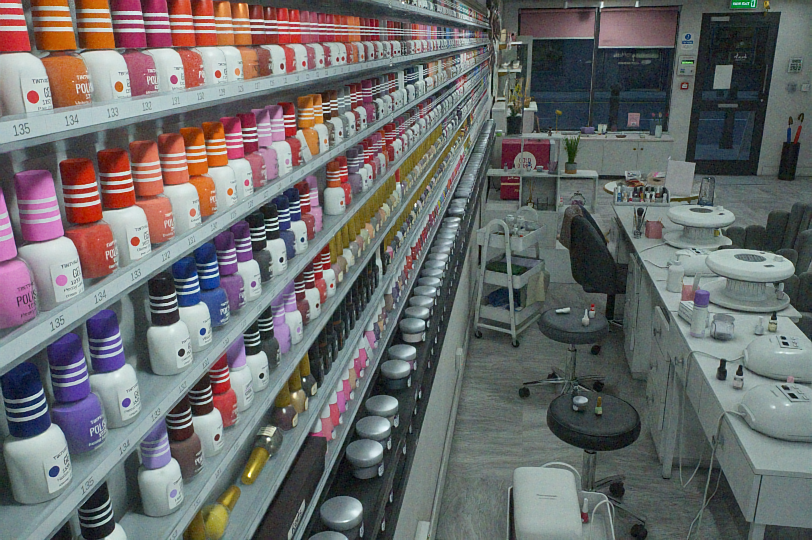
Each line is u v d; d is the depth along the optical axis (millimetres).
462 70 2765
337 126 905
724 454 2094
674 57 9300
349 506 893
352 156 1029
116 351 420
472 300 4818
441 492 2901
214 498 648
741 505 1927
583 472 2756
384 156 1214
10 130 301
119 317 479
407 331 1449
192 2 523
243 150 602
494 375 4008
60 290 362
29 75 331
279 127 695
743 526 2752
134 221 428
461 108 2879
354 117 980
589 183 9185
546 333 3501
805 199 8144
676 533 2719
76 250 371
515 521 2002
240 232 617
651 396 3241
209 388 551
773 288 3042
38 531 329
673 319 2819
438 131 2091
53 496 361
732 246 3559
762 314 2831
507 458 3217
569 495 2066
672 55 9356
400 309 1377
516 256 4634
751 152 9467
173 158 488
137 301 501
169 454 490
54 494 361
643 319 3798
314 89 913
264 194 607
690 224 3633
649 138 9187
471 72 3390
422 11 1518
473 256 4836
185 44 498
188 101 461
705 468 3123
